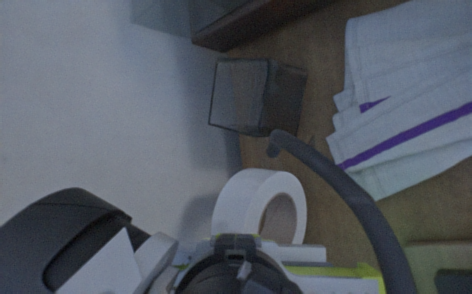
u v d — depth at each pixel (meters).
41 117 0.265
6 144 0.243
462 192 0.226
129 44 0.344
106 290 0.073
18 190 0.244
